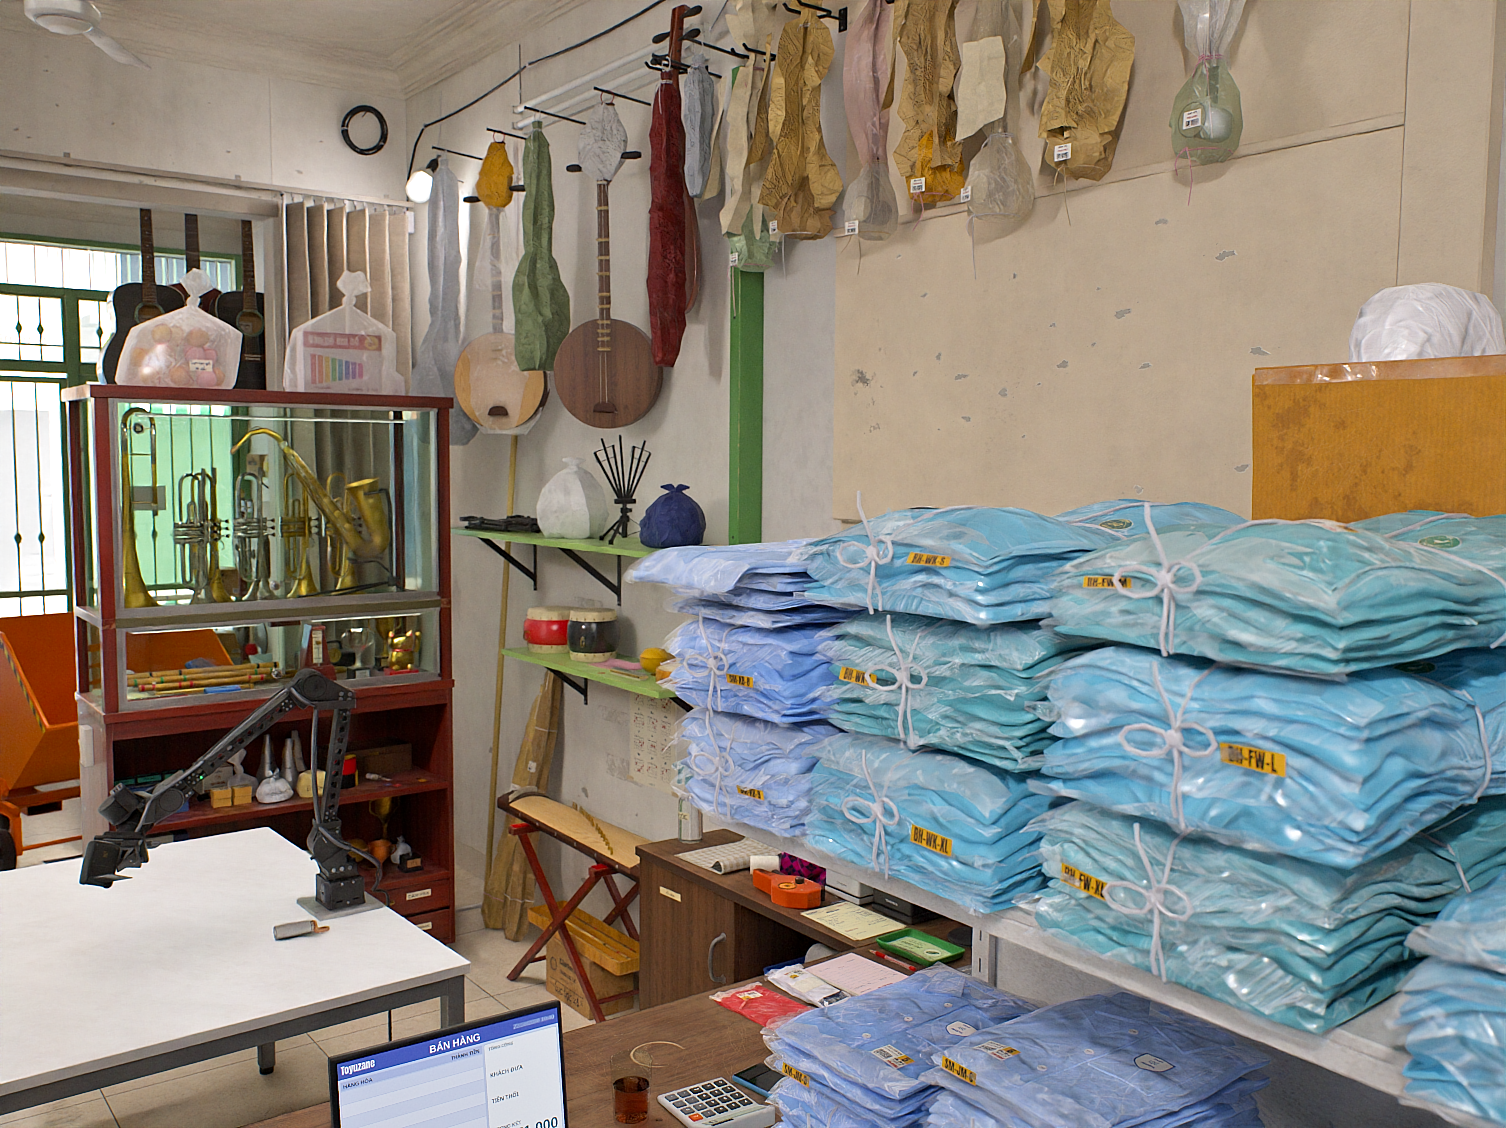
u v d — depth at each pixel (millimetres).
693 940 3457
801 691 1497
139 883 3358
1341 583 966
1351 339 1723
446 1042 1917
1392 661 1004
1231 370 2617
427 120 5766
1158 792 1081
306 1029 2644
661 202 3878
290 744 4577
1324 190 2445
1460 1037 883
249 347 5827
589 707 4841
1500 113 2212
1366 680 1012
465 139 5467
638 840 4208
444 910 4717
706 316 4127
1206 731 1009
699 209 4131
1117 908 1106
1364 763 947
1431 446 1530
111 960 2849
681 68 3985
